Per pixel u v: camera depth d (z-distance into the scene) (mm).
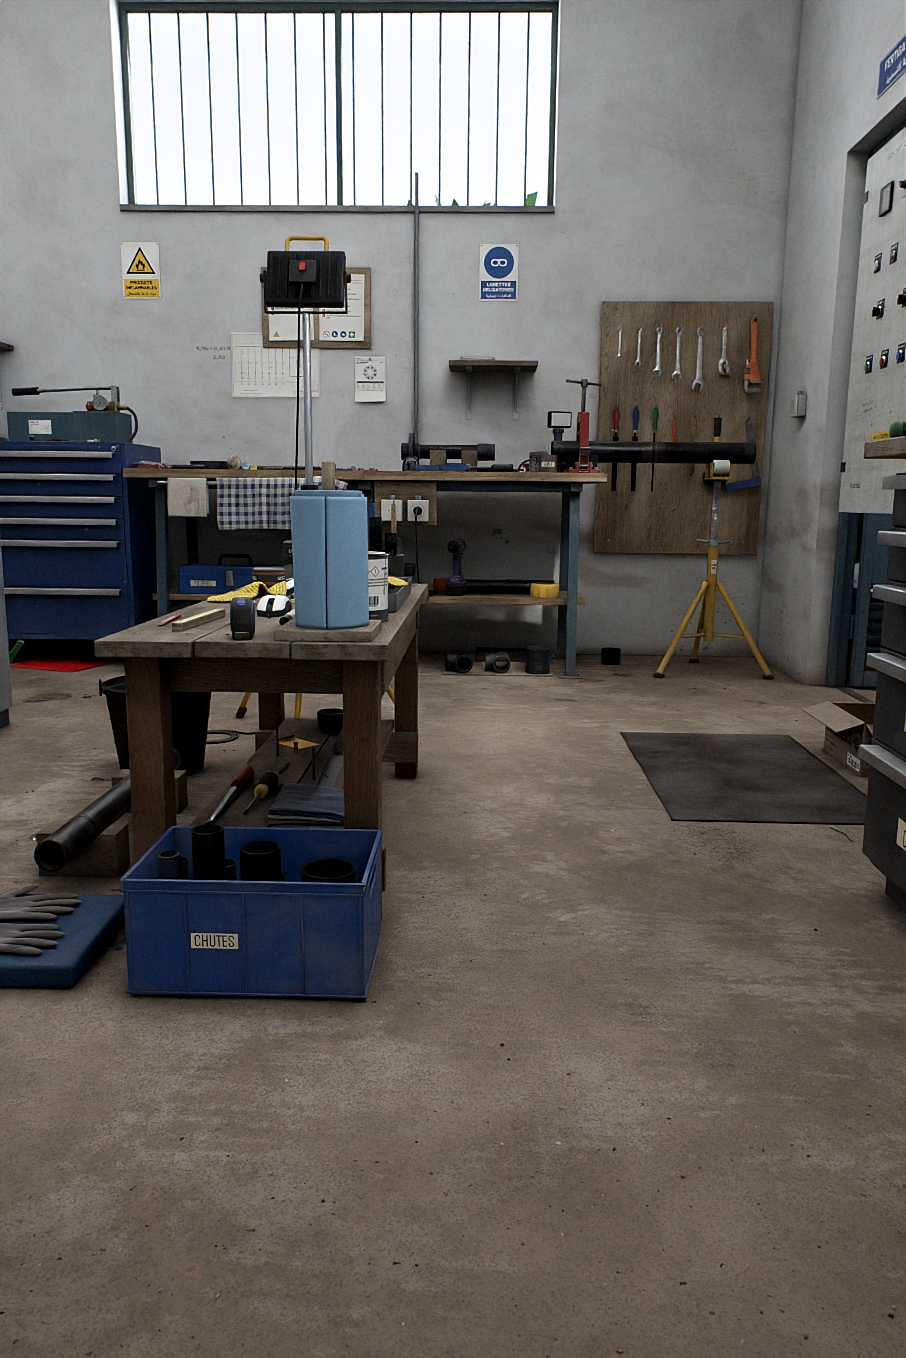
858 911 1840
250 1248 1003
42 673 4190
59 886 1919
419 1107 1235
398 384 4660
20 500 4181
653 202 4483
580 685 4042
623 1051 1365
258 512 4011
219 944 1478
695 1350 889
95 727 3229
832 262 3869
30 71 4464
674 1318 923
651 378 4587
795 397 4155
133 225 4568
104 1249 998
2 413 4740
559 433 4508
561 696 3812
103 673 4205
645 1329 911
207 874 1507
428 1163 1132
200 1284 957
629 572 4787
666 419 4619
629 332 4554
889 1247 1014
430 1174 1114
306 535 1602
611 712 3534
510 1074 1307
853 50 3692
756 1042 1391
